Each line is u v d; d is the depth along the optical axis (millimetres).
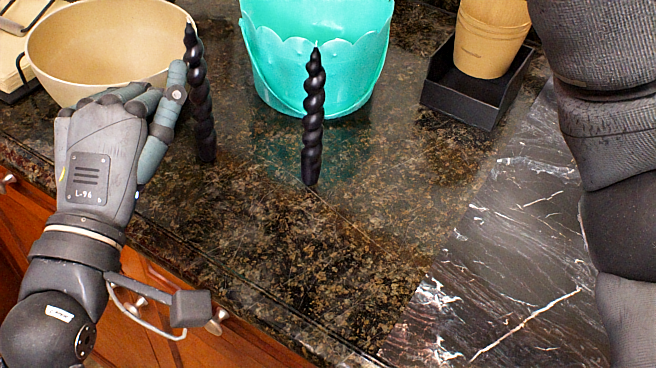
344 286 550
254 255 569
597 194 246
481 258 581
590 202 250
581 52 201
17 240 1003
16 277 1224
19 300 409
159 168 644
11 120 684
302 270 560
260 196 623
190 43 538
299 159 667
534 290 558
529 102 768
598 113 211
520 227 612
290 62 650
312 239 587
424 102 745
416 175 660
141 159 438
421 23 892
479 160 683
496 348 512
